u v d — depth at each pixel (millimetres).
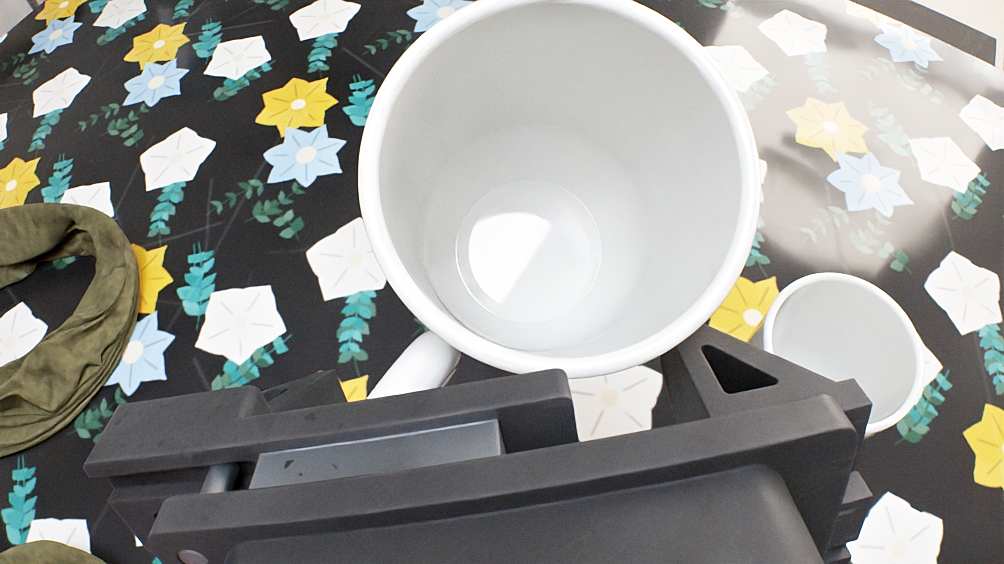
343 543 83
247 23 602
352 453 96
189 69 574
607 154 205
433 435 97
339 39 578
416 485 85
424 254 205
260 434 100
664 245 182
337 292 444
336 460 95
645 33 132
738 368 133
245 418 104
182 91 559
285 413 103
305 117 530
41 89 584
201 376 417
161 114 546
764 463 81
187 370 420
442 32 127
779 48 544
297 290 446
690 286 139
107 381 419
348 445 98
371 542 82
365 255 457
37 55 615
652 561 73
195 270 460
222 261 462
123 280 426
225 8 618
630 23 131
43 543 323
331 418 100
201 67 574
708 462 80
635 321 162
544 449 87
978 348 393
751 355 132
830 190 464
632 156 191
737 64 535
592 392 398
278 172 501
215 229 477
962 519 339
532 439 100
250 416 104
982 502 342
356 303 439
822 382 120
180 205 492
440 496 83
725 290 123
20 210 435
